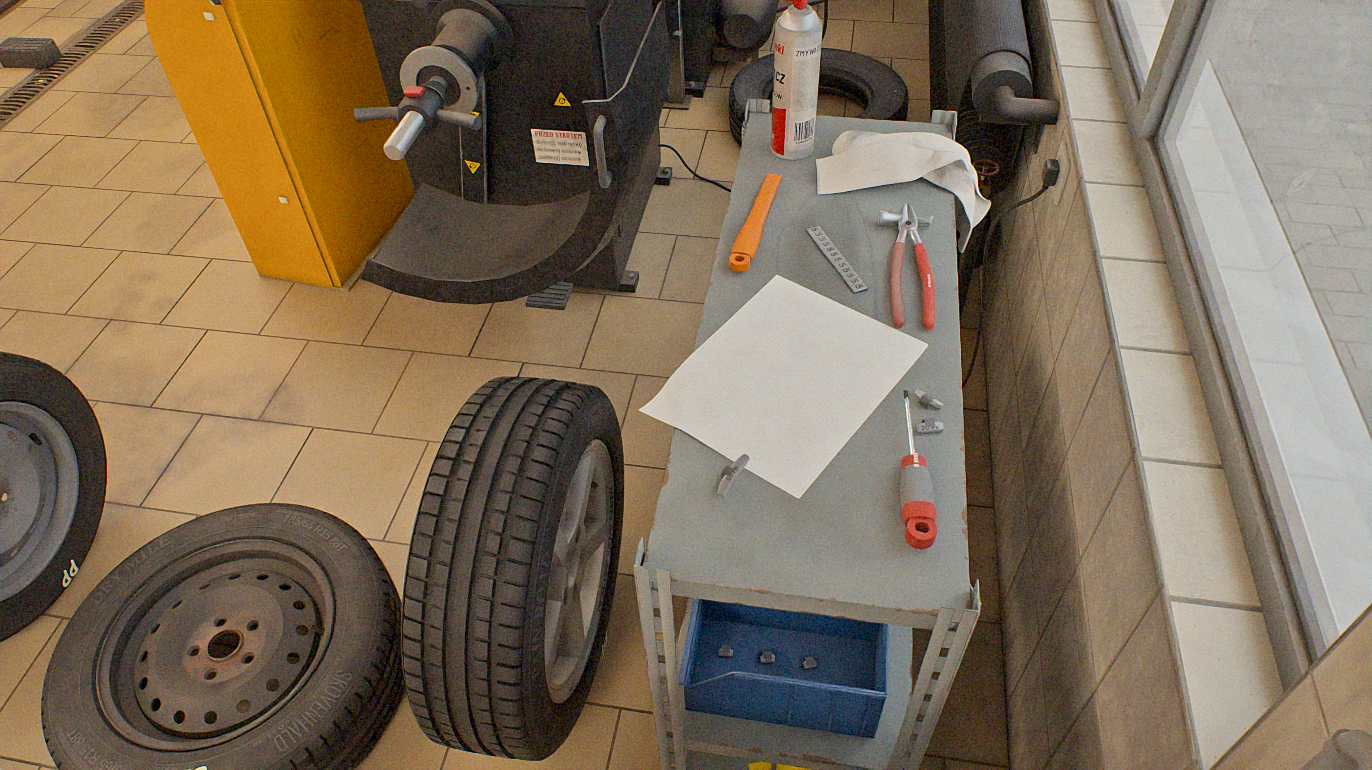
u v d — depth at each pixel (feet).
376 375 7.754
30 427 6.105
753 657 4.075
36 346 8.133
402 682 5.743
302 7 7.279
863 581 2.916
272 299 8.462
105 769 4.924
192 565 5.865
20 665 6.023
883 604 2.859
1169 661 3.292
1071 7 6.598
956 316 3.731
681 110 10.478
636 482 6.904
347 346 8.005
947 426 3.339
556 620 4.923
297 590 5.802
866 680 3.985
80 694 5.229
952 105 6.869
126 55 11.871
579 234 6.121
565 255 6.267
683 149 9.933
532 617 4.272
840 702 3.637
